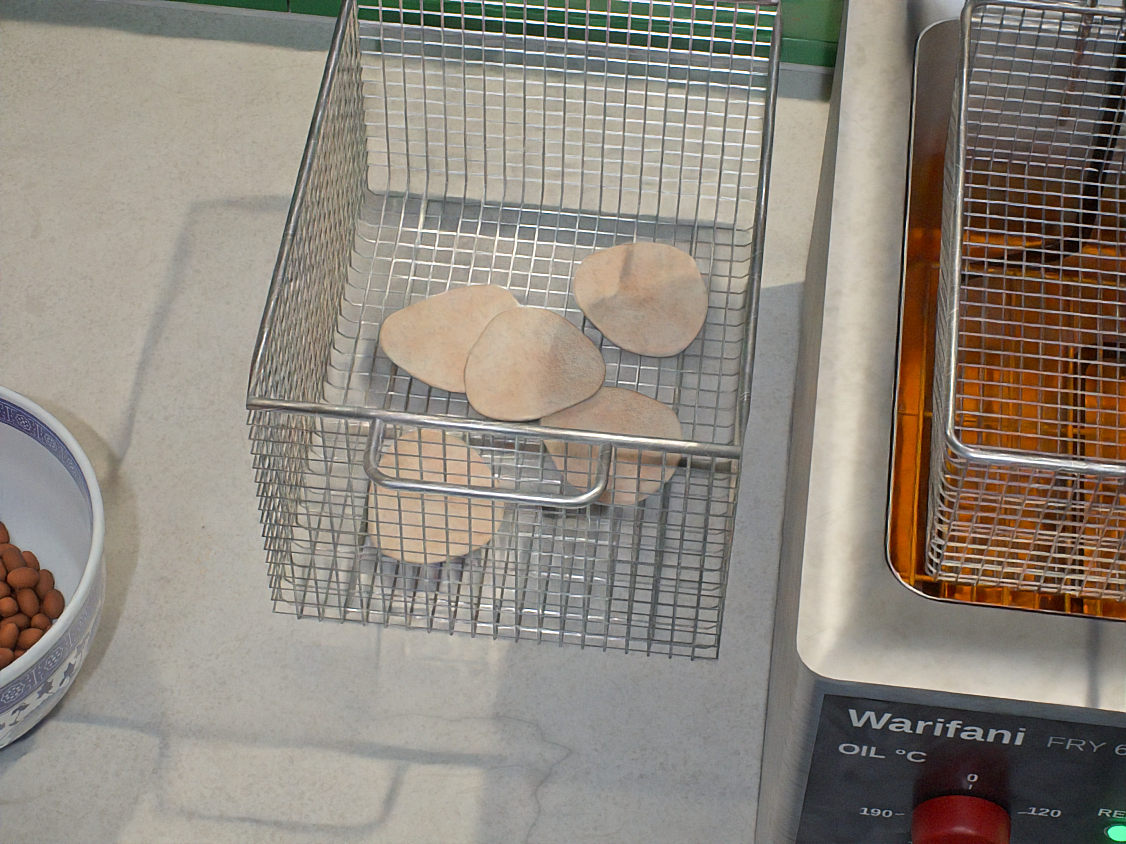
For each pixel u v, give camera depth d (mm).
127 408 1230
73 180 1314
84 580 1052
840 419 902
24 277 1276
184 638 1155
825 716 861
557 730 1130
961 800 888
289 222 1081
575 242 1283
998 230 1043
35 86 1352
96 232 1294
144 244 1290
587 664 1150
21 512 1154
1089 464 867
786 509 1156
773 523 1197
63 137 1331
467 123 1341
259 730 1128
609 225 1302
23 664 1030
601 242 1295
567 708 1137
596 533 1181
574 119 1344
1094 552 916
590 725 1132
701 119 1345
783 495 1206
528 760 1121
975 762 873
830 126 1124
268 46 1372
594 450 1200
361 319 1253
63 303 1267
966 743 864
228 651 1151
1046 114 1054
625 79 1229
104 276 1277
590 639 1158
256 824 1101
